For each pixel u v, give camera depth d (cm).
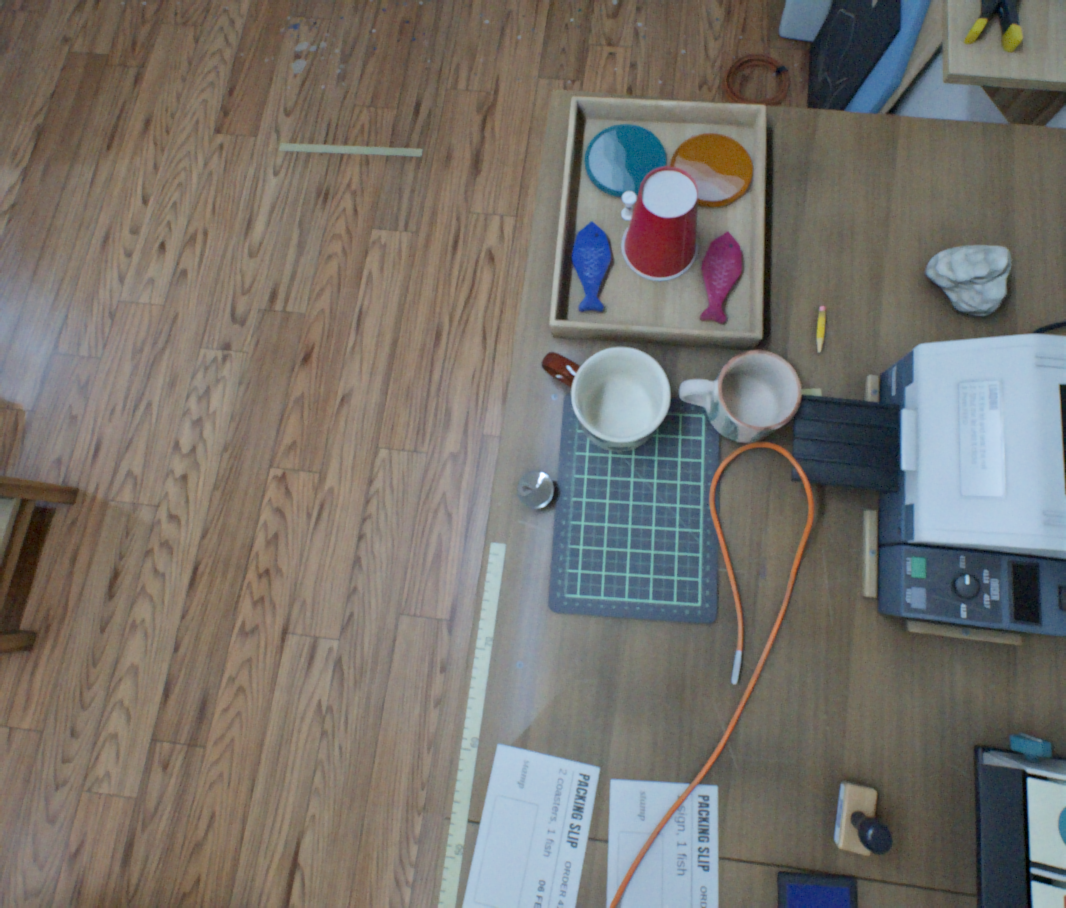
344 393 169.9
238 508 163.7
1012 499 56.4
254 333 174.7
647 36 192.9
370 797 147.1
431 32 195.9
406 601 156.9
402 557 159.4
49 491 157.4
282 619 156.9
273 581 159.1
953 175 79.1
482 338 172.2
